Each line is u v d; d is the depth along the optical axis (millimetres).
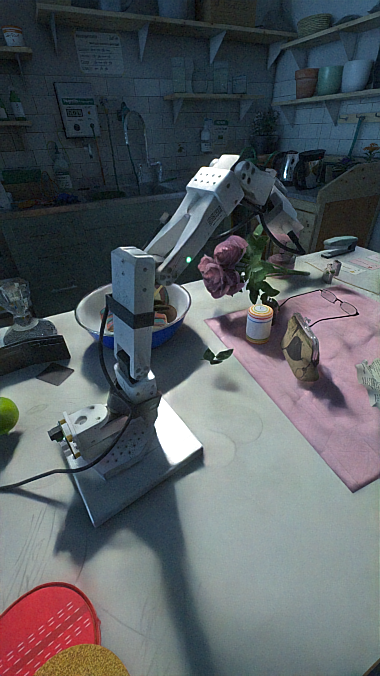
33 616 260
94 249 1928
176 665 241
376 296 751
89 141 2122
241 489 358
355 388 490
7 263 2291
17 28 1589
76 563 301
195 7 1982
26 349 542
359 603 270
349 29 1724
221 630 258
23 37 1721
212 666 240
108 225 1889
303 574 288
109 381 328
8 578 292
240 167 287
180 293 645
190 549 308
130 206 1890
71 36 1808
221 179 282
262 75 2423
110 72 1979
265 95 2510
